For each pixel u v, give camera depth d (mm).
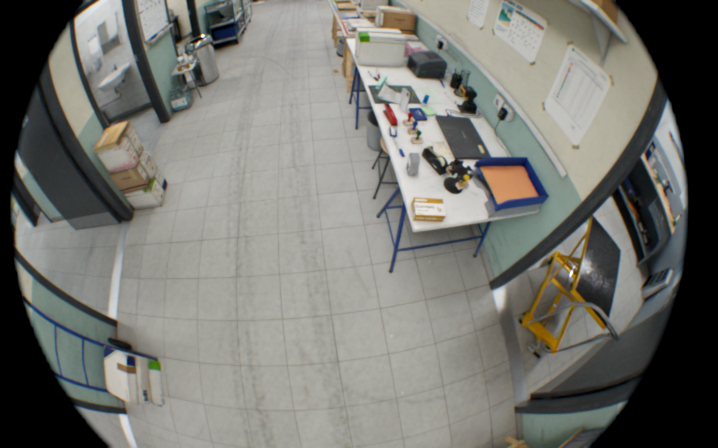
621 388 341
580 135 802
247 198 2017
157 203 1892
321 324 1539
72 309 826
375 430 1162
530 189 1132
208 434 1020
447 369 1380
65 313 729
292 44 3677
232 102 2736
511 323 1524
